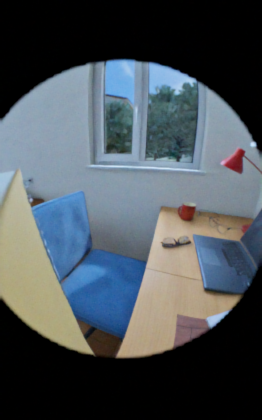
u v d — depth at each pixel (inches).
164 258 18.71
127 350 8.30
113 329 18.52
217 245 20.43
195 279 15.02
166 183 38.52
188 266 17.09
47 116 44.74
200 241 21.66
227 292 12.35
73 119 41.77
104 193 47.06
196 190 36.18
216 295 12.60
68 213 27.12
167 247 21.16
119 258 33.66
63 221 25.80
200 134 33.49
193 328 9.60
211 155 31.95
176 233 25.33
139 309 11.78
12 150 57.45
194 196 36.90
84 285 25.54
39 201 56.80
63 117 42.74
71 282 26.21
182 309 11.56
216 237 23.79
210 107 28.05
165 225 28.45
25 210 2.84
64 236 26.40
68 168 48.99
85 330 31.14
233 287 12.59
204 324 9.74
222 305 11.29
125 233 49.61
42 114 45.18
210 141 30.93
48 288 2.42
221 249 19.32
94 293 24.14
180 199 38.59
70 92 38.77
